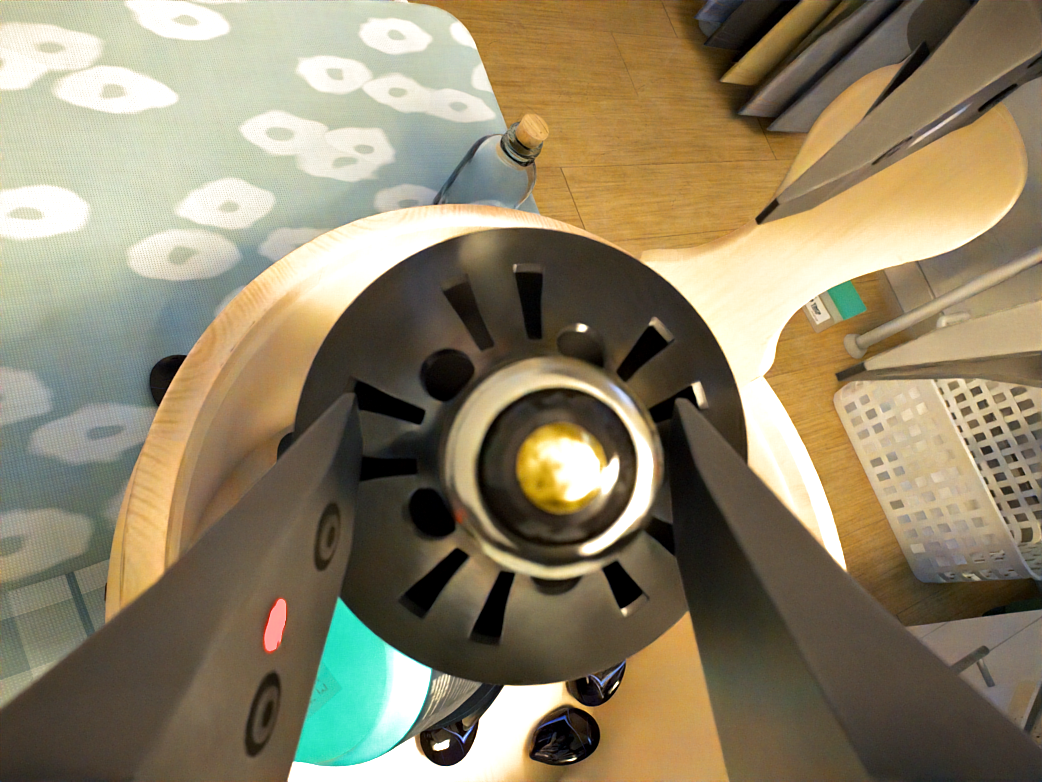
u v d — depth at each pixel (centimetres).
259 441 36.1
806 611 8.1
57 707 7.0
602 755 37.2
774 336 33.0
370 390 13.8
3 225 37.2
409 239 29.2
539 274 14.2
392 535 12.1
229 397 27.1
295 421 13.5
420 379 11.6
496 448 7.3
